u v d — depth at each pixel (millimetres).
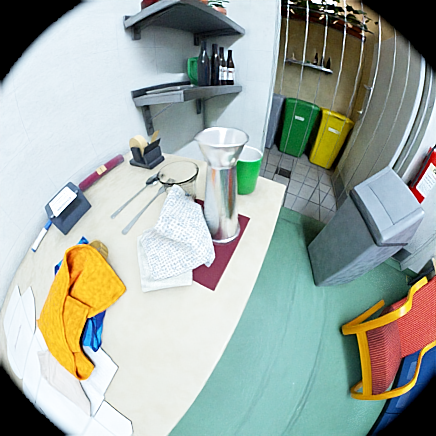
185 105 723
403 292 731
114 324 179
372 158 820
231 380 576
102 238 281
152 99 409
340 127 1378
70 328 129
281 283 957
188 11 171
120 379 120
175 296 220
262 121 801
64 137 270
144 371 139
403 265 872
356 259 571
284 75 1522
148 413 89
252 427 334
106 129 407
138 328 182
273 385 536
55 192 312
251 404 460
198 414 411
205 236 233
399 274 864
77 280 204
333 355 595
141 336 174
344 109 1443
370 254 503
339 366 528
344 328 638
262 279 979
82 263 217
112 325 177
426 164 270
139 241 273
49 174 269
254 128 860
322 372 534
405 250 819
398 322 442
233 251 272
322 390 441
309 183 1673
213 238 272
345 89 1197
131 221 309
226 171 177
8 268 141
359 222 570
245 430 320
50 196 297
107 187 395
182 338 180
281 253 1101
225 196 204
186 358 161
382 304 712
